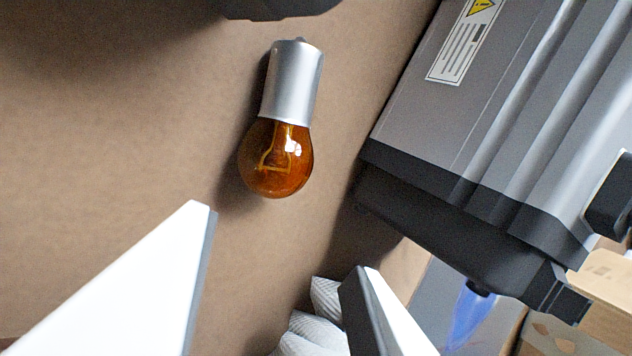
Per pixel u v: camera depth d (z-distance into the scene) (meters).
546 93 0.093
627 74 0.081
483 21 0.112
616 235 0.099
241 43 0.094
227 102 0.097
